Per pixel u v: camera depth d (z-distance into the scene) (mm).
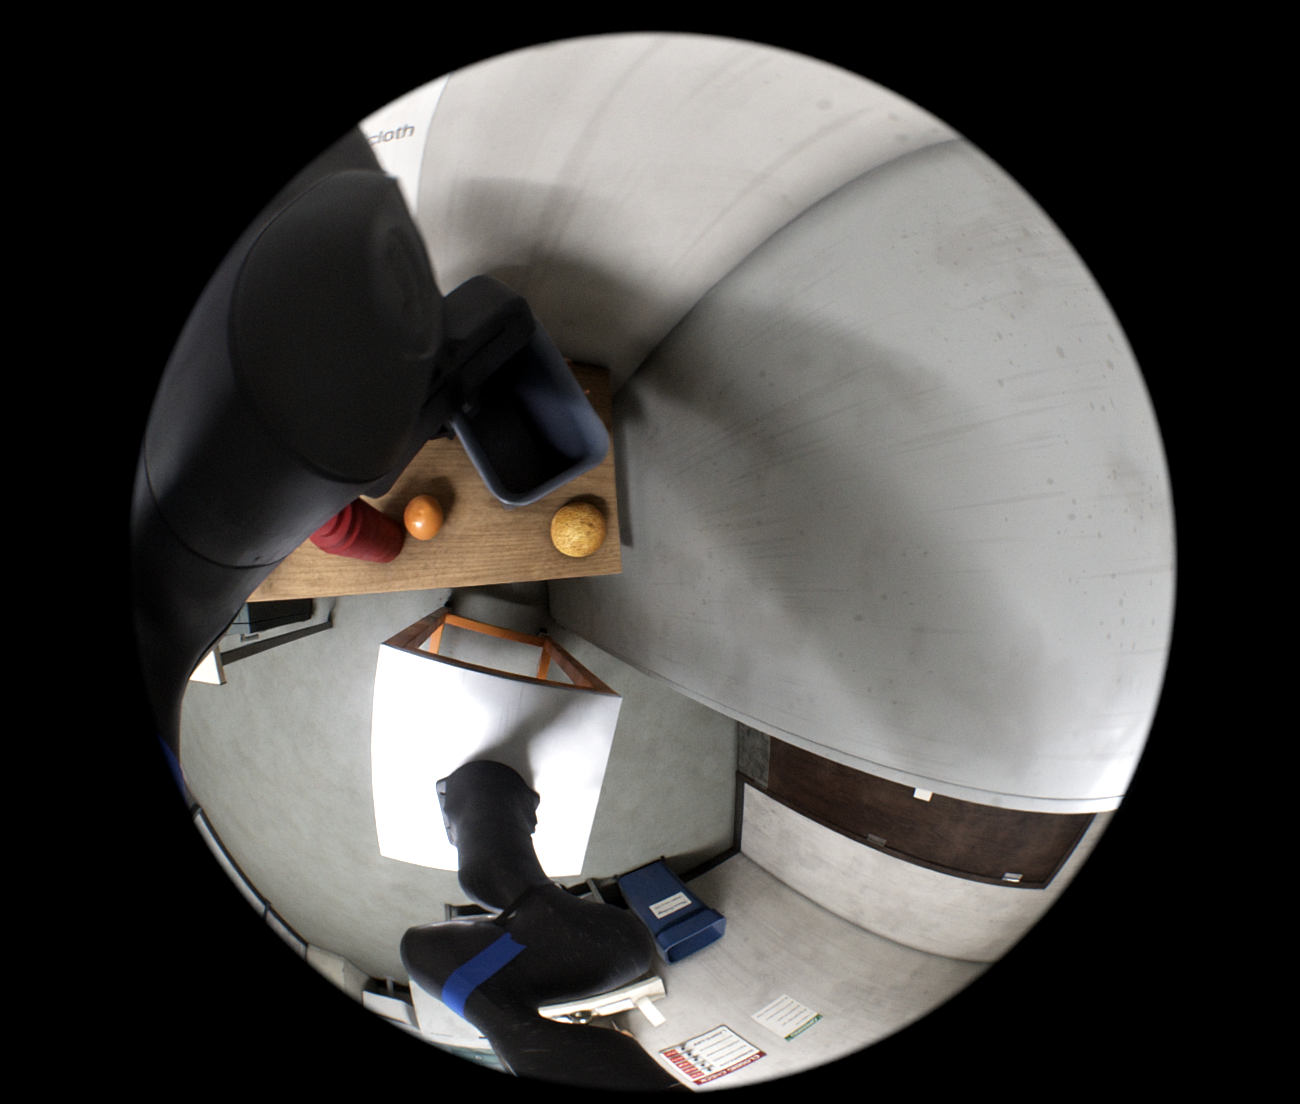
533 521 405
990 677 113
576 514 399
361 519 187
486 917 795
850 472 203
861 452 193
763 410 270
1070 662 61
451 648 1055
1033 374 66
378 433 50
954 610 140
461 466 359
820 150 79
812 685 243
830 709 225
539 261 232
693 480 375
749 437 290
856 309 165
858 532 203
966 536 132
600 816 1285
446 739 392
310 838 489
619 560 462
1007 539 107
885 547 185
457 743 400
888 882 699
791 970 564
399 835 311
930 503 152
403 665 373
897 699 173
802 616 253
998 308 69
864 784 974
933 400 136
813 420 225
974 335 94
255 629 392
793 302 213
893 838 774
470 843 247
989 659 116
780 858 1322
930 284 105
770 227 194
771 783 1458
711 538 355
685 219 195
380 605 924
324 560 262
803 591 251
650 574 485
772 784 1451
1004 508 107
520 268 235
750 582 306
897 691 174
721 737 1664
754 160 112
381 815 304
